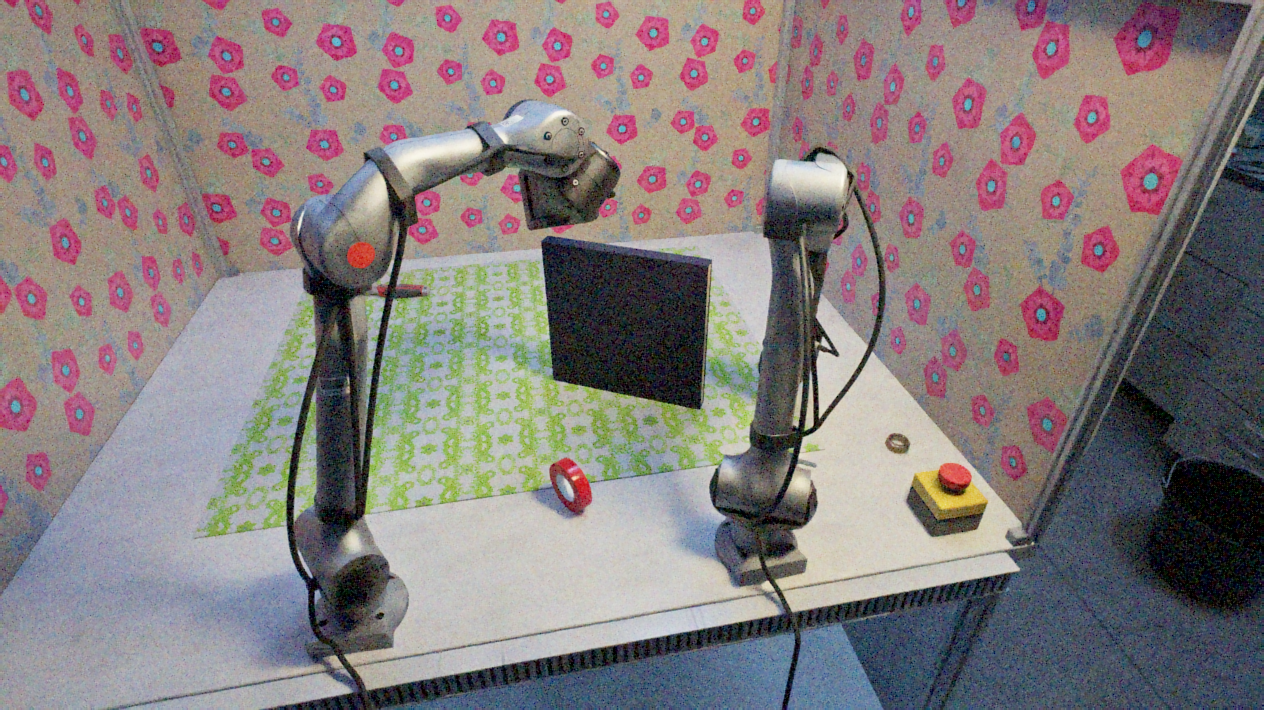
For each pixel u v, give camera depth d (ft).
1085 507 6.981
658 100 4.919
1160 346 7.764
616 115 4.916
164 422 3.560
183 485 3.179
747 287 4.834
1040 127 2.661
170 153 4.409
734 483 2.627
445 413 3.620
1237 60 1.871
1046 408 2.793
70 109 3.445
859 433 3.514
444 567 2.796
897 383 3.880
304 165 4.674
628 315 3.470
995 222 2.969
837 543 2.911
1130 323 2.293
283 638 2.525
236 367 3.979
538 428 3.521
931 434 3.510
